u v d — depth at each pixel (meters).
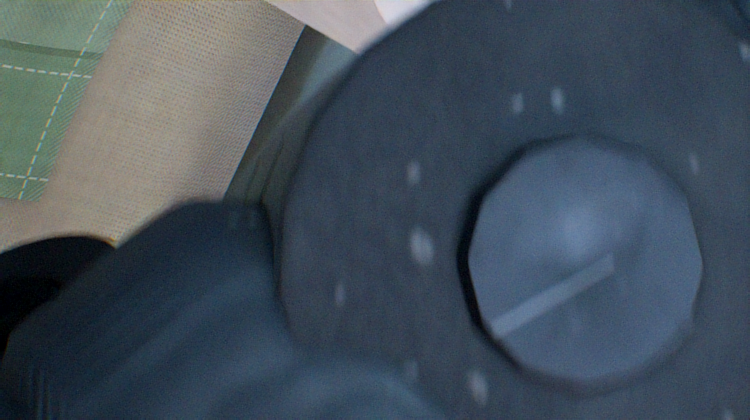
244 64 0.465
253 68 0.468
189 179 0.467
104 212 0.449
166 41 0.442
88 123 0.435
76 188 0.440
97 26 0.423
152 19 0.436
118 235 0.455
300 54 0.493
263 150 0.057
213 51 0.453
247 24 0.459
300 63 0.492
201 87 0.456
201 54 0.451
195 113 0.458
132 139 0.446
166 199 0.463
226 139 0.471
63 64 0.420
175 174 0.462
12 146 0.419
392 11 0.180
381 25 0.182
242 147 0.478
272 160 0.050
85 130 0.435
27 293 0.086
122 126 0.443
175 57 0.446
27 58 0.413
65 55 0.420
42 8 0.410
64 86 0.423
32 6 0.408
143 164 0.452
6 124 0.415
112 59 0.432
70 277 0.087
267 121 0.495
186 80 0.451
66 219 0.442
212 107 0.462
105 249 0.088
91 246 0.089
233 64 0.461
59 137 0.427
